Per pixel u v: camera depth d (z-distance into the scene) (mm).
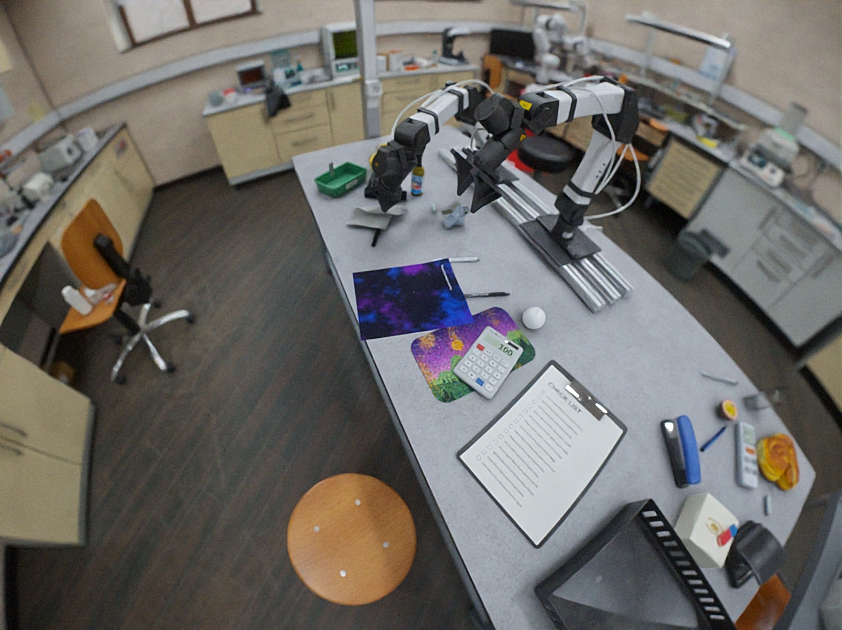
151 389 1401
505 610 294
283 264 2004
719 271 1529
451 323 683
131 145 2501
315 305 1744
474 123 806
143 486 1048
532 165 1616
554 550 344
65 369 1394
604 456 430
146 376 1457
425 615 709
